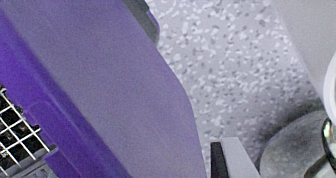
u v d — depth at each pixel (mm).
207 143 419
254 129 420
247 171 125
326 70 269
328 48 268
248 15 365
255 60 386
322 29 274
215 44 373
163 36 362
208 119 407
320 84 277
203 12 358
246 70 389
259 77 394
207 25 364
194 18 359
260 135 424
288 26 306
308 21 284
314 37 279
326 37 270
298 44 296
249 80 394
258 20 369
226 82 392
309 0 285
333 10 270
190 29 363
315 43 278
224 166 128
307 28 285
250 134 422
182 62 376
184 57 374
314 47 279
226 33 370
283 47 384
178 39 366
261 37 376
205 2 354
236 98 401
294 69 396
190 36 366
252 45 379
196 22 361
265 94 404
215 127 412
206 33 367
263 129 422
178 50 370
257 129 421
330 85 272
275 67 392
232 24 367
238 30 370
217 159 131
